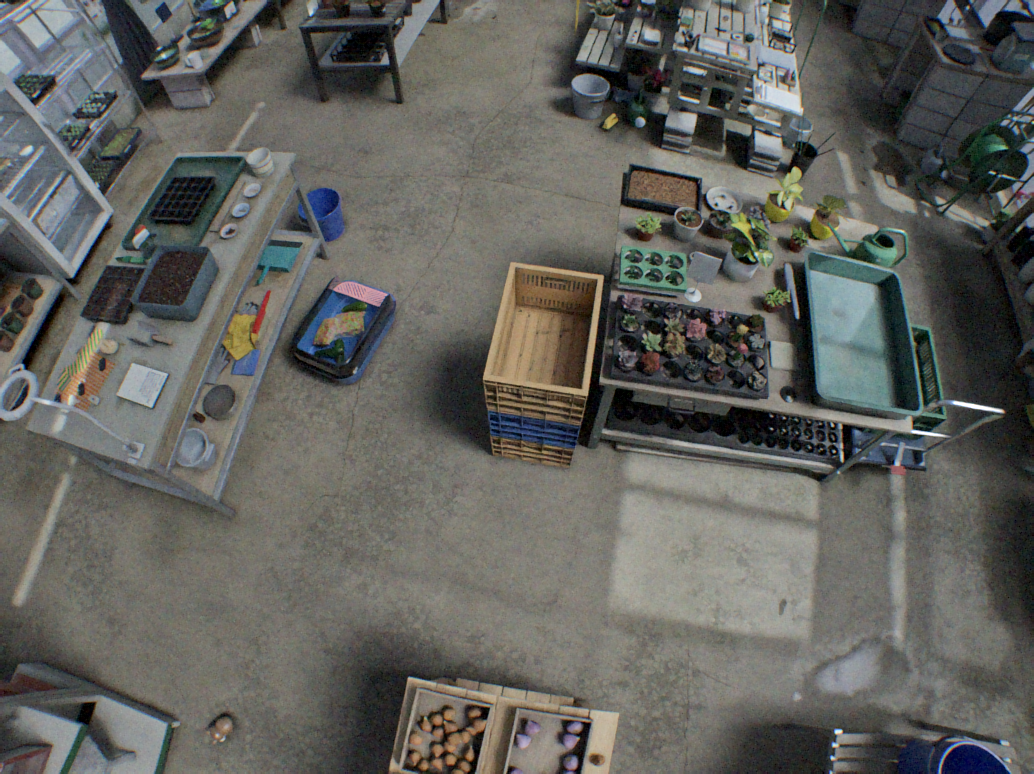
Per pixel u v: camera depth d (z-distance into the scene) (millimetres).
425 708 1591
